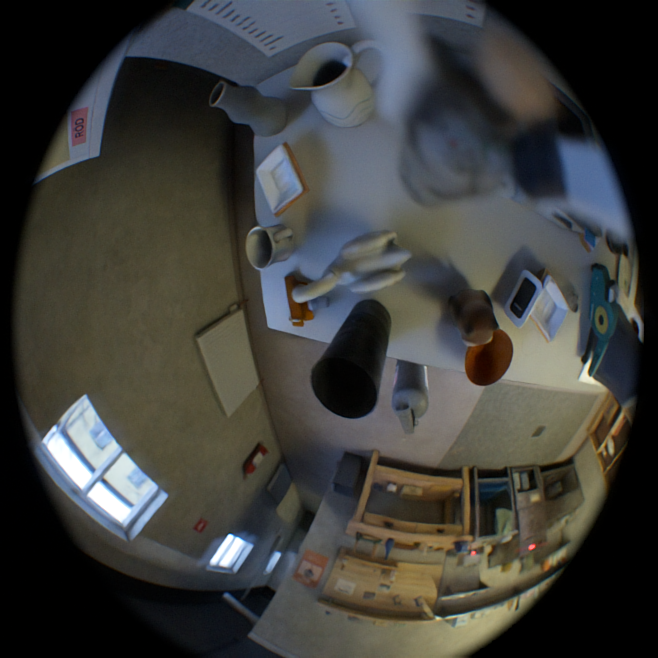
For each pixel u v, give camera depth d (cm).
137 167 52.5
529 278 19.9
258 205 41.0
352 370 35.4
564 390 65.7
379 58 16.1
